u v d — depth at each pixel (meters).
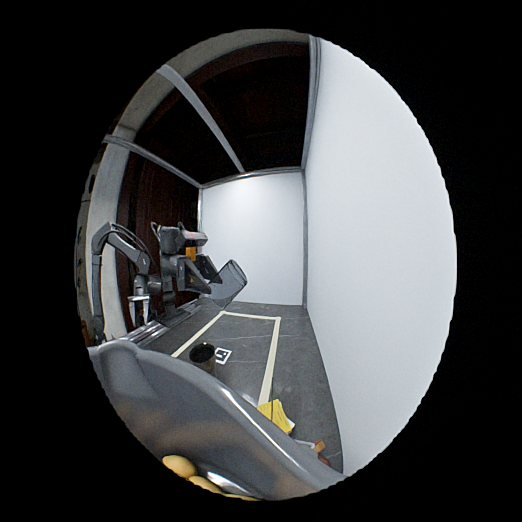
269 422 0.057
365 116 0.094
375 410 0.074
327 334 0.360
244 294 0.955
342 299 0.270
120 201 0.518
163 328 0.482
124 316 0.586
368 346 0.143
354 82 0.066
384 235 0.123
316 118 0.333
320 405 0.221
